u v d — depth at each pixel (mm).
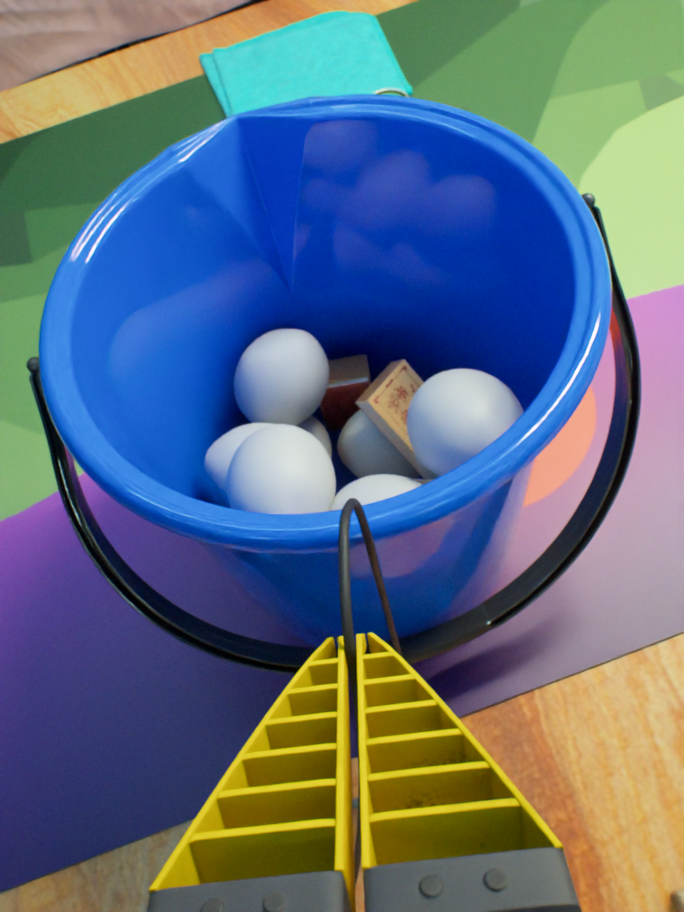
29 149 892
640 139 757
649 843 468
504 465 307
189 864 171
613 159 749
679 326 644
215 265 491
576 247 360
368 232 501
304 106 437
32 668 579
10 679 577
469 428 406
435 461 423
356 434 564
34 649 586
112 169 852
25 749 549
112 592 600
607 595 543
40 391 387
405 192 465
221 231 477
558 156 762
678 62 803
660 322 648
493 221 436
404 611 456
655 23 839
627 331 414
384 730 205
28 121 924
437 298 527
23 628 596
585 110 788
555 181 379
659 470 583
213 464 499
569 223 368
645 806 478
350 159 456
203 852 172
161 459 474
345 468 615
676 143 747
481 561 451
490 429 404
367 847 161
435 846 171
